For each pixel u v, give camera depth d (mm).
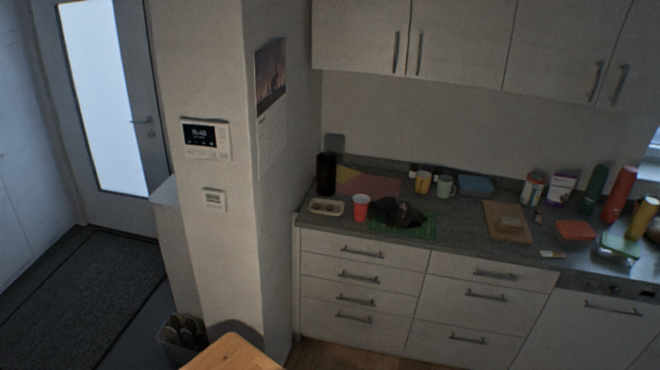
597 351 1719
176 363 2286
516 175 1999
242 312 1747
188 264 2104
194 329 2232
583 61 1309
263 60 1224
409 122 2054
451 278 1779
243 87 1163
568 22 1257
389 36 1531
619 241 1537
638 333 1584
